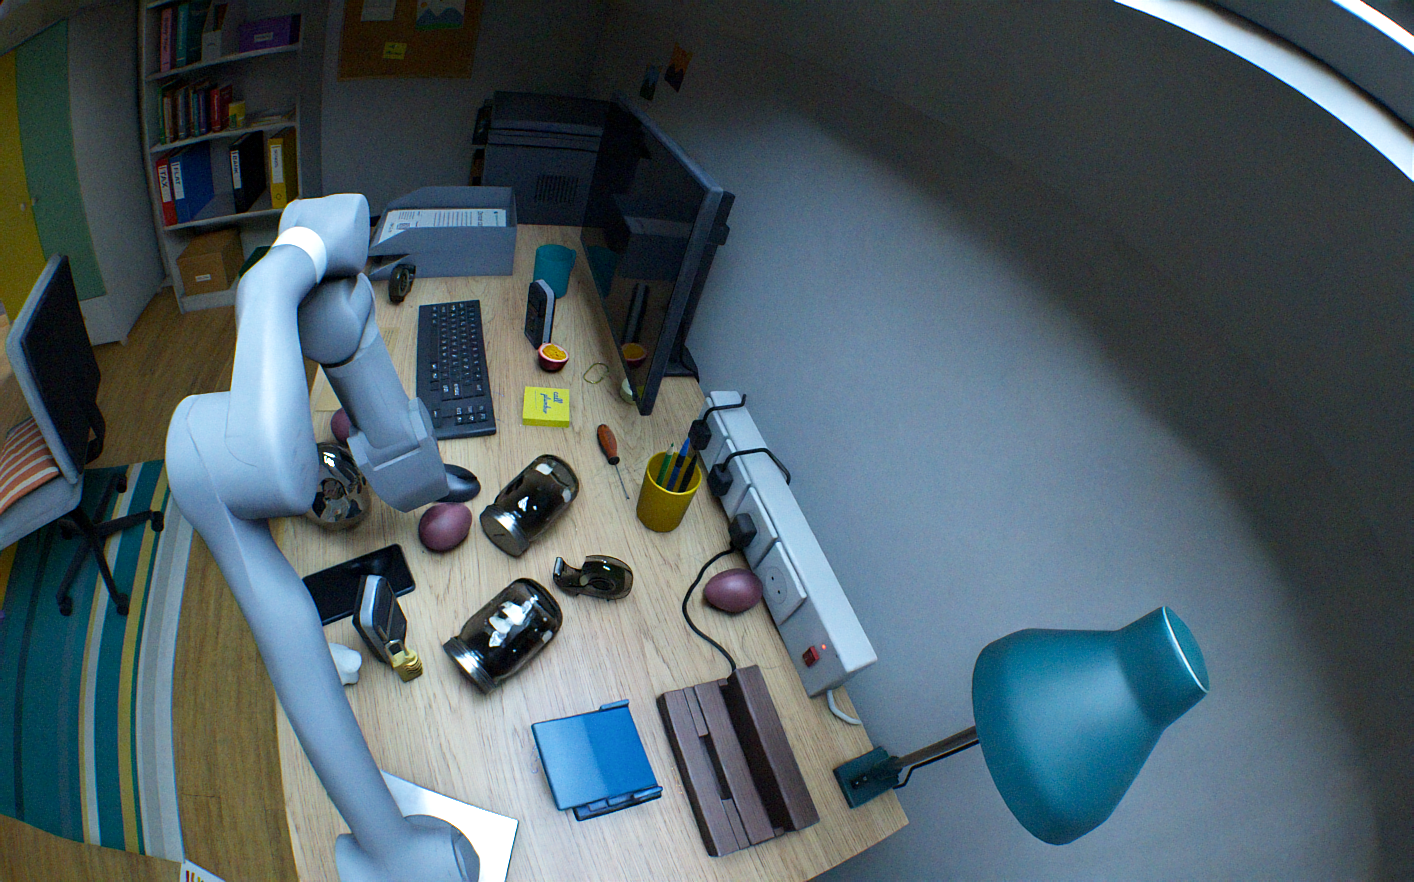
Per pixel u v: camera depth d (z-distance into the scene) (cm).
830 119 61.9
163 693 67.1
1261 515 23.1
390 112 162.4
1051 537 40.8
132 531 85.8
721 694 55.5
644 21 126.3
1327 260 13.0
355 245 30.2
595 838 43.2
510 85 178.3
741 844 43.8
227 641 87.3
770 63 72.3
